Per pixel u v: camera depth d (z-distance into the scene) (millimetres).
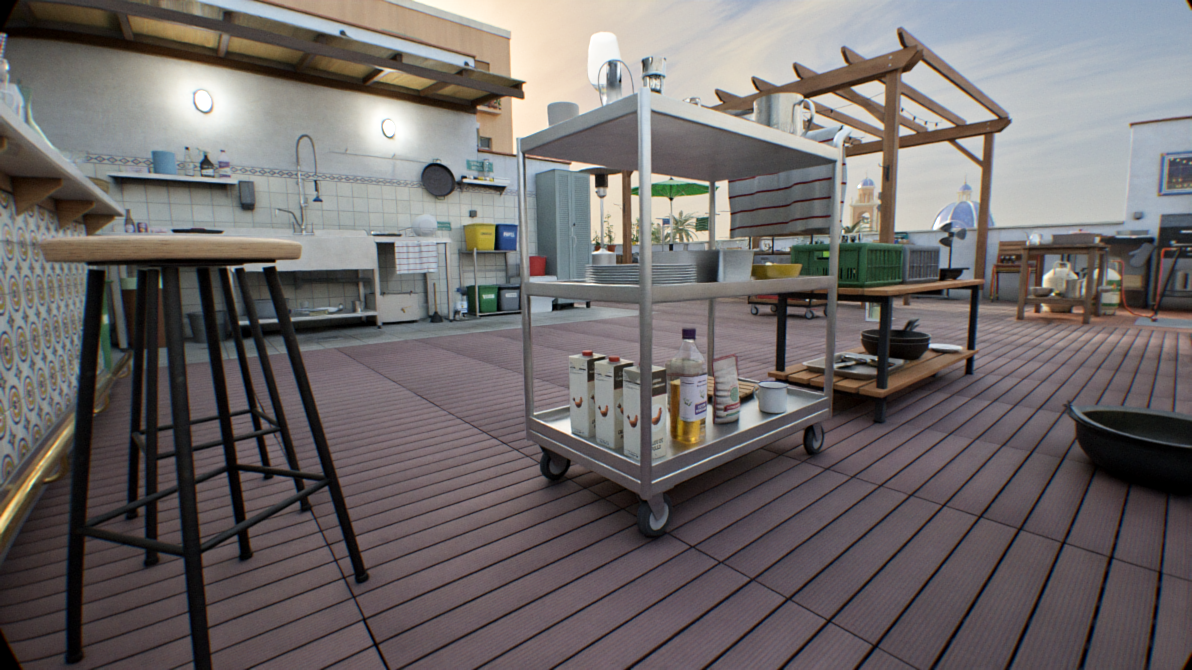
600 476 1411
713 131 1073
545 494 1303
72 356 1844
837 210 1430
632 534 1104
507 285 6042
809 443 1508
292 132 4799
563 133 1113
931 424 1803
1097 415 1502
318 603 884
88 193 1674
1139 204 6078
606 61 1056
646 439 994
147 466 1006
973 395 2174
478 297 5808
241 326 4670
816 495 1270
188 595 662
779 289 1265
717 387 1331
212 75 4369
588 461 1154
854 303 6968
